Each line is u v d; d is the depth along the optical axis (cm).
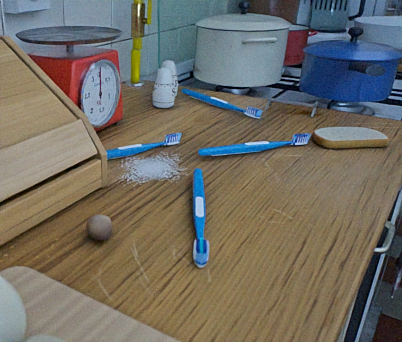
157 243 45.0
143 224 48.3
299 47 116.2
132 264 41.9
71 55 68.4
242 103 88.8
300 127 75.5
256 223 48.1
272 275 40.2
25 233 47.1
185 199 53.3
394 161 62.3
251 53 95.0
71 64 64.9
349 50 84.8
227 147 63.7
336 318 35.2
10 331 27.3
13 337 27.4
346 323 90.9
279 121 78.6
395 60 84.1
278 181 57.2
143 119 80.7
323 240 45.0
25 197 45.8
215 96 93.8
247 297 37.6
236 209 50.9
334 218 48.8
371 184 56.1
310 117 80.3
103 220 44.5
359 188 55.1
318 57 87.8
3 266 42.0
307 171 59.8
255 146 64.9
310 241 44.9
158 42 103.5
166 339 31.2
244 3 99.2
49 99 54.2
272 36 94.2
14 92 52.3
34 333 31.9
